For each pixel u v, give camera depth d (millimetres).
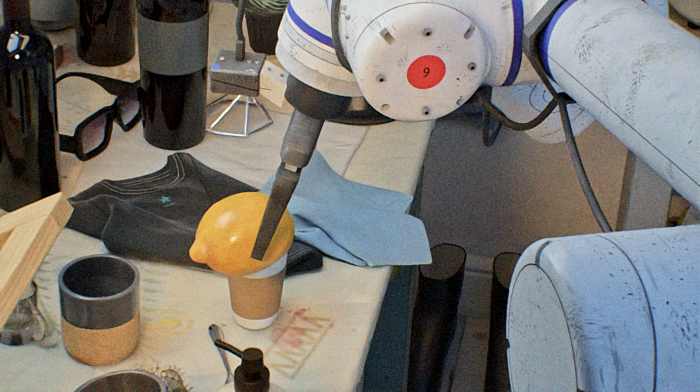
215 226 1557
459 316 3335
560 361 783
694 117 1064
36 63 1870
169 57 2026
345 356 1775
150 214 1934
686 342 763
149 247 1888
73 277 1755
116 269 1764
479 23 1305
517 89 1652
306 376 1745
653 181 2470
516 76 1343
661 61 1138
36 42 1872
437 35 1282
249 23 2301
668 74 1119
